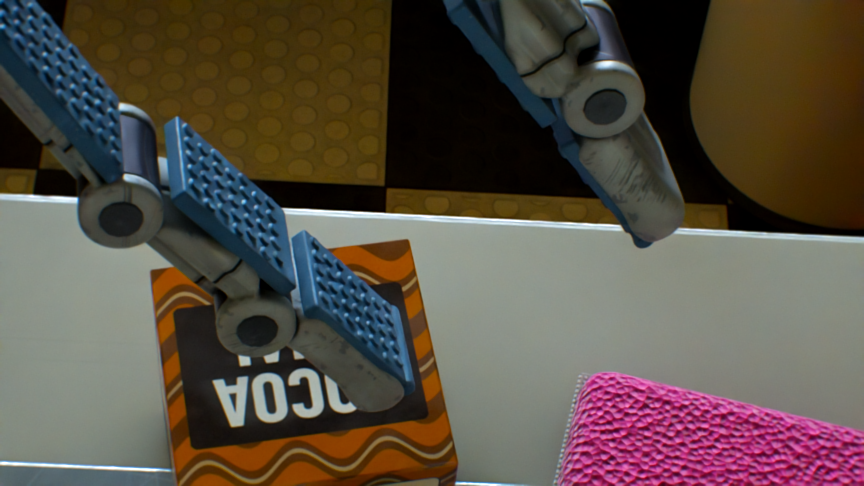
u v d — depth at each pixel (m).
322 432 0.439
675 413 0.495
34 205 0.547
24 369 0.516
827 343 0.538
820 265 0.553
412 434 0.440
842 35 1.516
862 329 0.542
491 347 0.530
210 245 0.377
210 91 1.762
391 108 1.765
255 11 1.820
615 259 0.550
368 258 0.467
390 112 1.762
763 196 1.703
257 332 0.393
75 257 0.538
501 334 0.533
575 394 0.508
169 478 0.499
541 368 0.527
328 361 0.403
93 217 0.367
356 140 1.741
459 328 0.533
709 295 0.545
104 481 0.498
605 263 0.549
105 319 0.527
